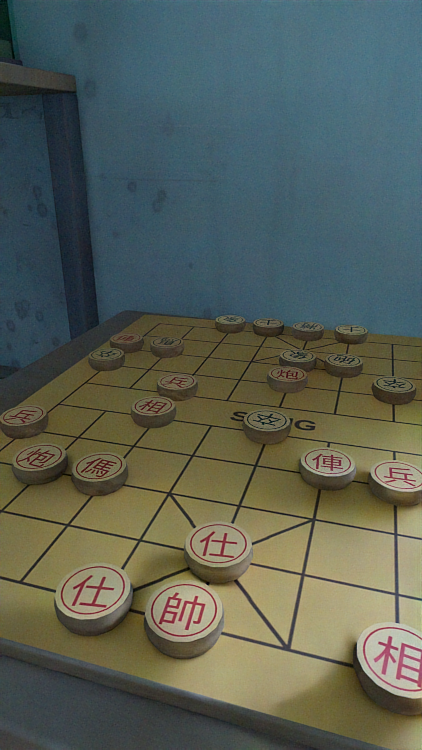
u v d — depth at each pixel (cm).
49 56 62.4
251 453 35.3
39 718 20.1
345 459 32.5
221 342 54.9
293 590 24.5
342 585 24.7
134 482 32.4
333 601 23.9
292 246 61.0
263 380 46.1
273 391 44.0
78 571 24.2
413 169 53.9
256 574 25.4
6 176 70.5
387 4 49.6
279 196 59.4
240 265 64.0
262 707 19.4
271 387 44.3
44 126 66.0
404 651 20.2
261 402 42.2
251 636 22.2
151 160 62.9
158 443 36.6
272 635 22.3
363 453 35.1
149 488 31.8
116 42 59.2
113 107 62.1
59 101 60.6
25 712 20.3
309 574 25.4
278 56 54.3
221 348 53.3
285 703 19.6
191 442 36.6
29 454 33.4
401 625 21.3
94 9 58.7
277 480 32.4
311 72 53.8
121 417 40.1
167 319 62.3
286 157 57.6
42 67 63.2
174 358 51.0
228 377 46.7
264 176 59.2
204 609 22.2
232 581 25.0
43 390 44.6
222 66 56.4
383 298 59.7
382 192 55.7
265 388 44.6
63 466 32.9
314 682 20.3
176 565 26.0
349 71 52.6
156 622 21.6
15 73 52.9
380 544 27.2
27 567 26.0
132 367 49.0
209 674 20.7
